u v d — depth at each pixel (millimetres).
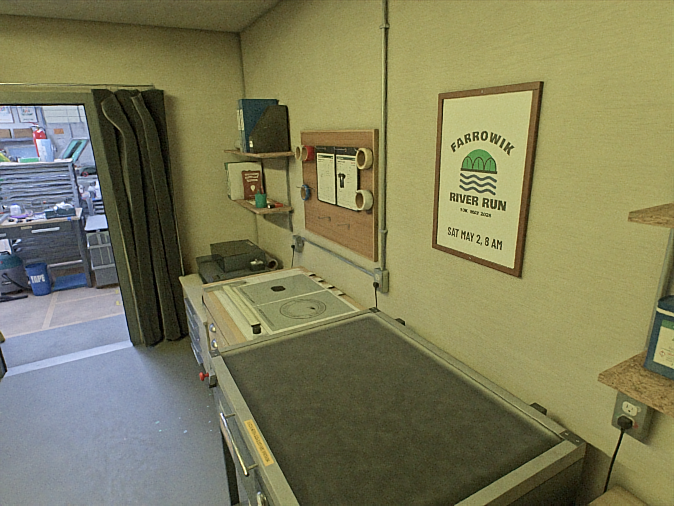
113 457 2397
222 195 3707
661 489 1083
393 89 1783
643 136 985
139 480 2232
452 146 1524
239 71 3513
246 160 3731
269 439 1191
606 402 1176
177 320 3651
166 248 3464
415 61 1633
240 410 1310
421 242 1789
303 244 2978
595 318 1163
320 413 1297
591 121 1084
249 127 2869
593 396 1207
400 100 1754
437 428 1217
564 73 1125
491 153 1374
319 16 2235
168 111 3331
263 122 2740
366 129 1969
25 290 5054
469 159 1462
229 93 3518
